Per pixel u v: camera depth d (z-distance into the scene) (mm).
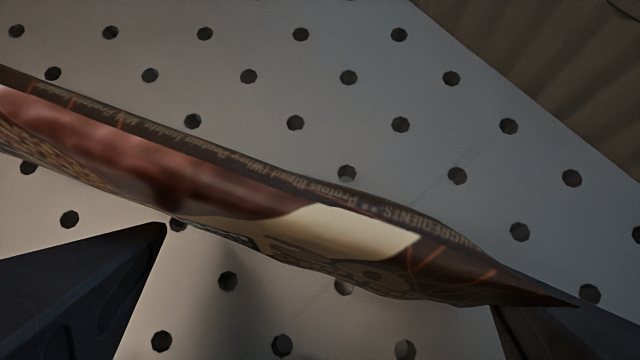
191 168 74
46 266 72
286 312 122
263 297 124
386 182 133
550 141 135
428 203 130
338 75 145
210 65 148
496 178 132
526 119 137
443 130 137
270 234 80
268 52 149
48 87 81
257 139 139
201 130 141
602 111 331
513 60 369
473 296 76
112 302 79
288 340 131
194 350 120
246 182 73
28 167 143
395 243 69
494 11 343
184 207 84
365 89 143
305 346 119
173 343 121
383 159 135
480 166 133
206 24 153
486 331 119
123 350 121
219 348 120
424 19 150
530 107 139
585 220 127
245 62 148
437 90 142
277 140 139
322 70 146
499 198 130
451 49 146
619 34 279
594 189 130
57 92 81
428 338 119
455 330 119
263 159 137
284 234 75
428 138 137
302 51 148
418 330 119
